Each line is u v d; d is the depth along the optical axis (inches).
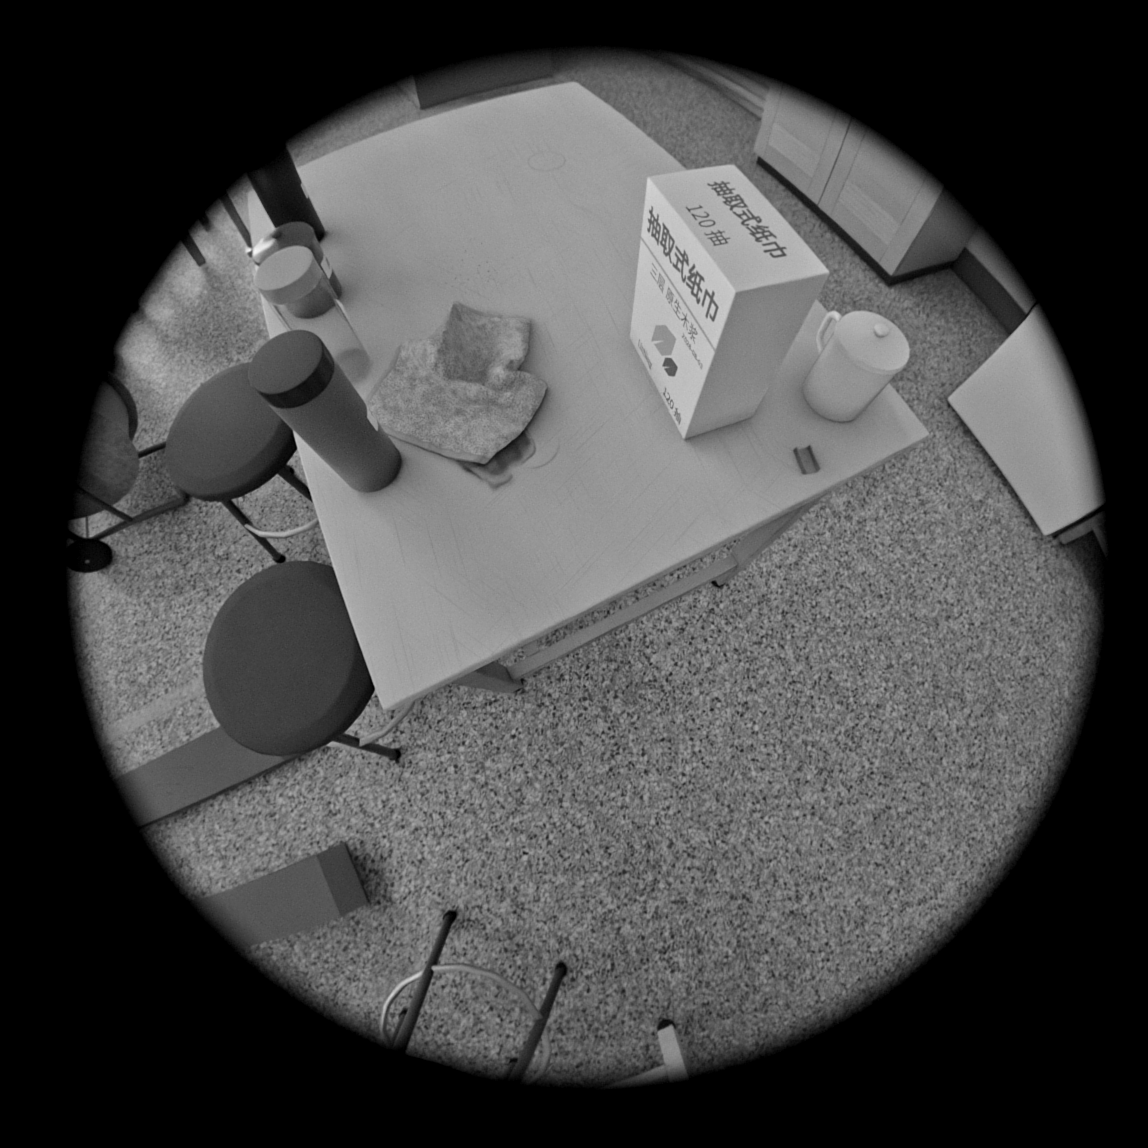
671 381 19.10
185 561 48.93
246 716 27.19
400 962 37.21
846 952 37.27
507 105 29.34
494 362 20.47
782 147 63.41
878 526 50.40
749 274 12.84
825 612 47.39
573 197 25.33
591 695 44.84
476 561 18.39
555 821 41.37
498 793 42.09
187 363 58.13
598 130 27.92
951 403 53.64
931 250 57.23
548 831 41.09
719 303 13.57
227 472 32.53
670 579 48.45
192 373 57.49
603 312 22.37
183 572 48.52
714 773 42.66
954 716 43.95
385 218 24.96
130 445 41.48
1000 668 45.38
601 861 40.30
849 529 50.26
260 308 60.91
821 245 64.81
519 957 37.64
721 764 42.90
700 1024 35.57
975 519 50.80
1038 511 48.02
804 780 42.36
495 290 22.87
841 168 56.69
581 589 18.05
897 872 39.46
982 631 46.67
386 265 23.61
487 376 19.92
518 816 41.48
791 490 19.40
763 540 34.71
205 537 49.84
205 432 33.69
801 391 20.99
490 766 42.82
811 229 65.99
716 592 48.03
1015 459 48.42
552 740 43.57
